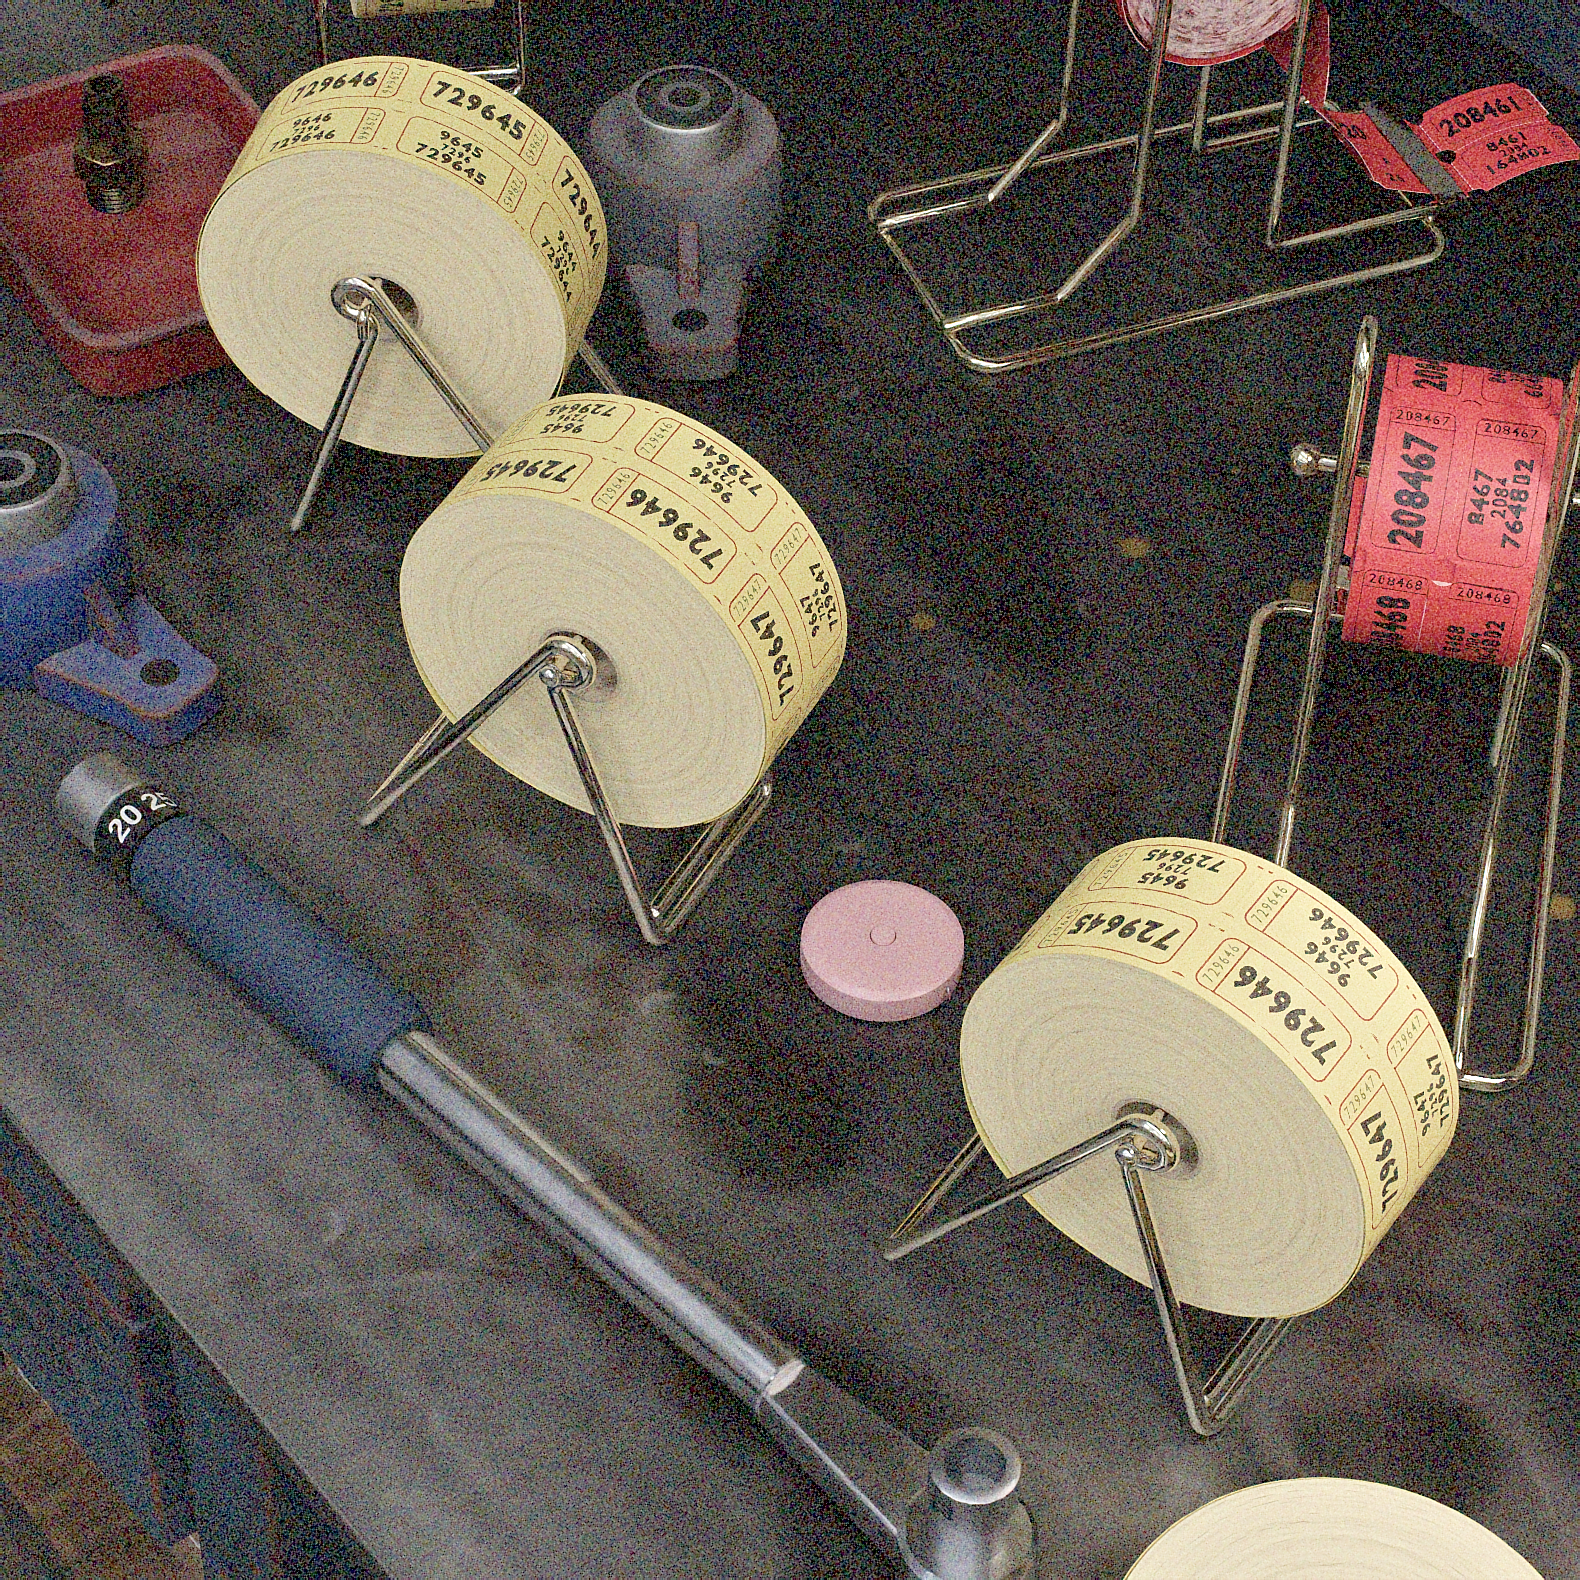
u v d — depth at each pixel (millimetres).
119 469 1386
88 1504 1889
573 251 1290
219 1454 1352
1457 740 1311
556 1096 1197
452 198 1258
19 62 1548
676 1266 1121
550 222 1278
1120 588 1357
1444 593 1150
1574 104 1555
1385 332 1456
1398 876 1268
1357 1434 1120
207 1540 1415
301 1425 1112
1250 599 1355
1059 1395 1126
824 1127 1191
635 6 1584
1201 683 1326
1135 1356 1136
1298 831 1281
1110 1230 1103
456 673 1216
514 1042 1211
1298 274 1478
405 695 1313
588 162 1440
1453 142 1527
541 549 1160
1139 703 1319
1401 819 1285
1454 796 1293
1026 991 1060
